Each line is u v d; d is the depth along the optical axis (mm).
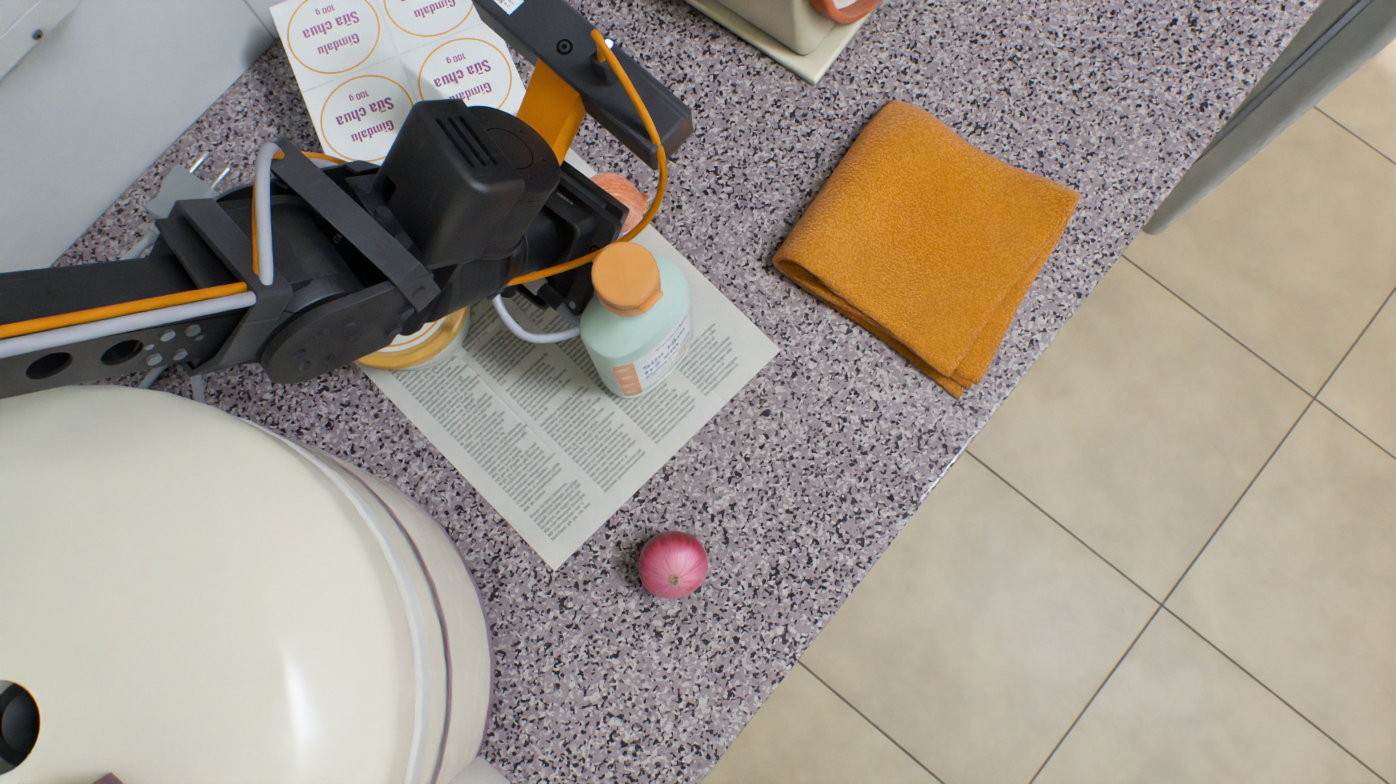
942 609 1485
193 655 388
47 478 403
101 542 396
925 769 1443
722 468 676
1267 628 1481
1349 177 1612
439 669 486
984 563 1498
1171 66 731
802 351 691
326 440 679
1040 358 1556
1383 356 1557
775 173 716
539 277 560
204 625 390
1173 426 1537
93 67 626
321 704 396
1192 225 1597
